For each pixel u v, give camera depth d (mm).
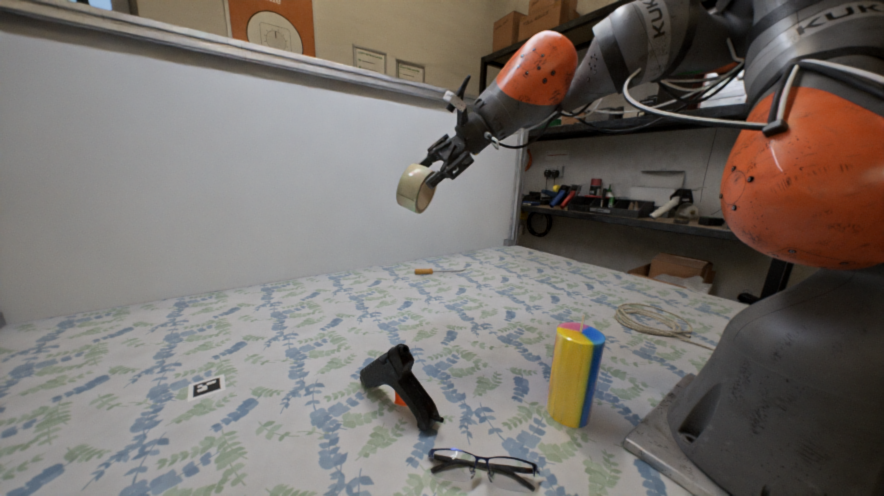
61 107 705
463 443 444
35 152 698
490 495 373
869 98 296
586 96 622
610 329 796
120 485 372
